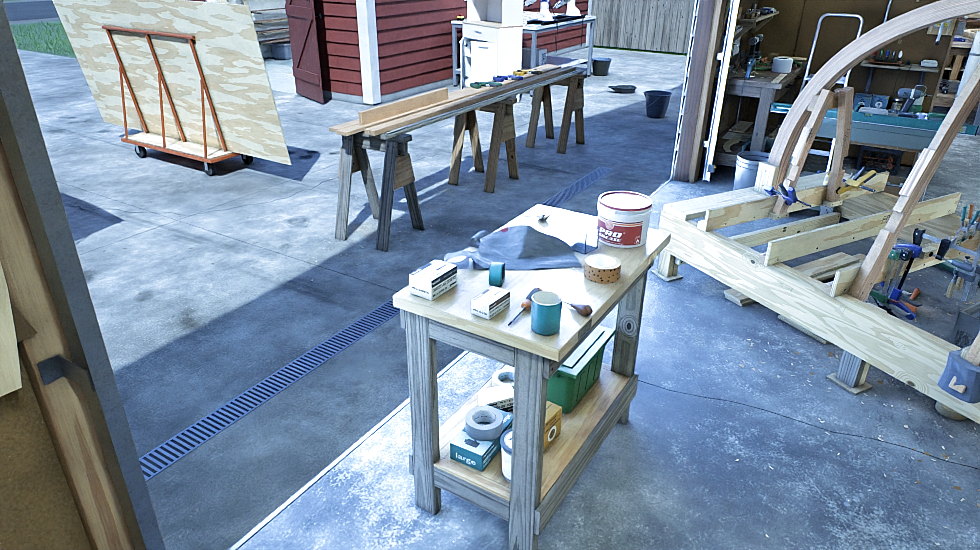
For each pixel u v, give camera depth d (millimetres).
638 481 2464
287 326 3433
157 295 3719
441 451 2250
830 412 2843
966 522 2304
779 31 6199
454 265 1985
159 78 5537
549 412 2251
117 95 6107
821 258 4121
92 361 1262
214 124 5550
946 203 3805
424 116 4479
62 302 1208
